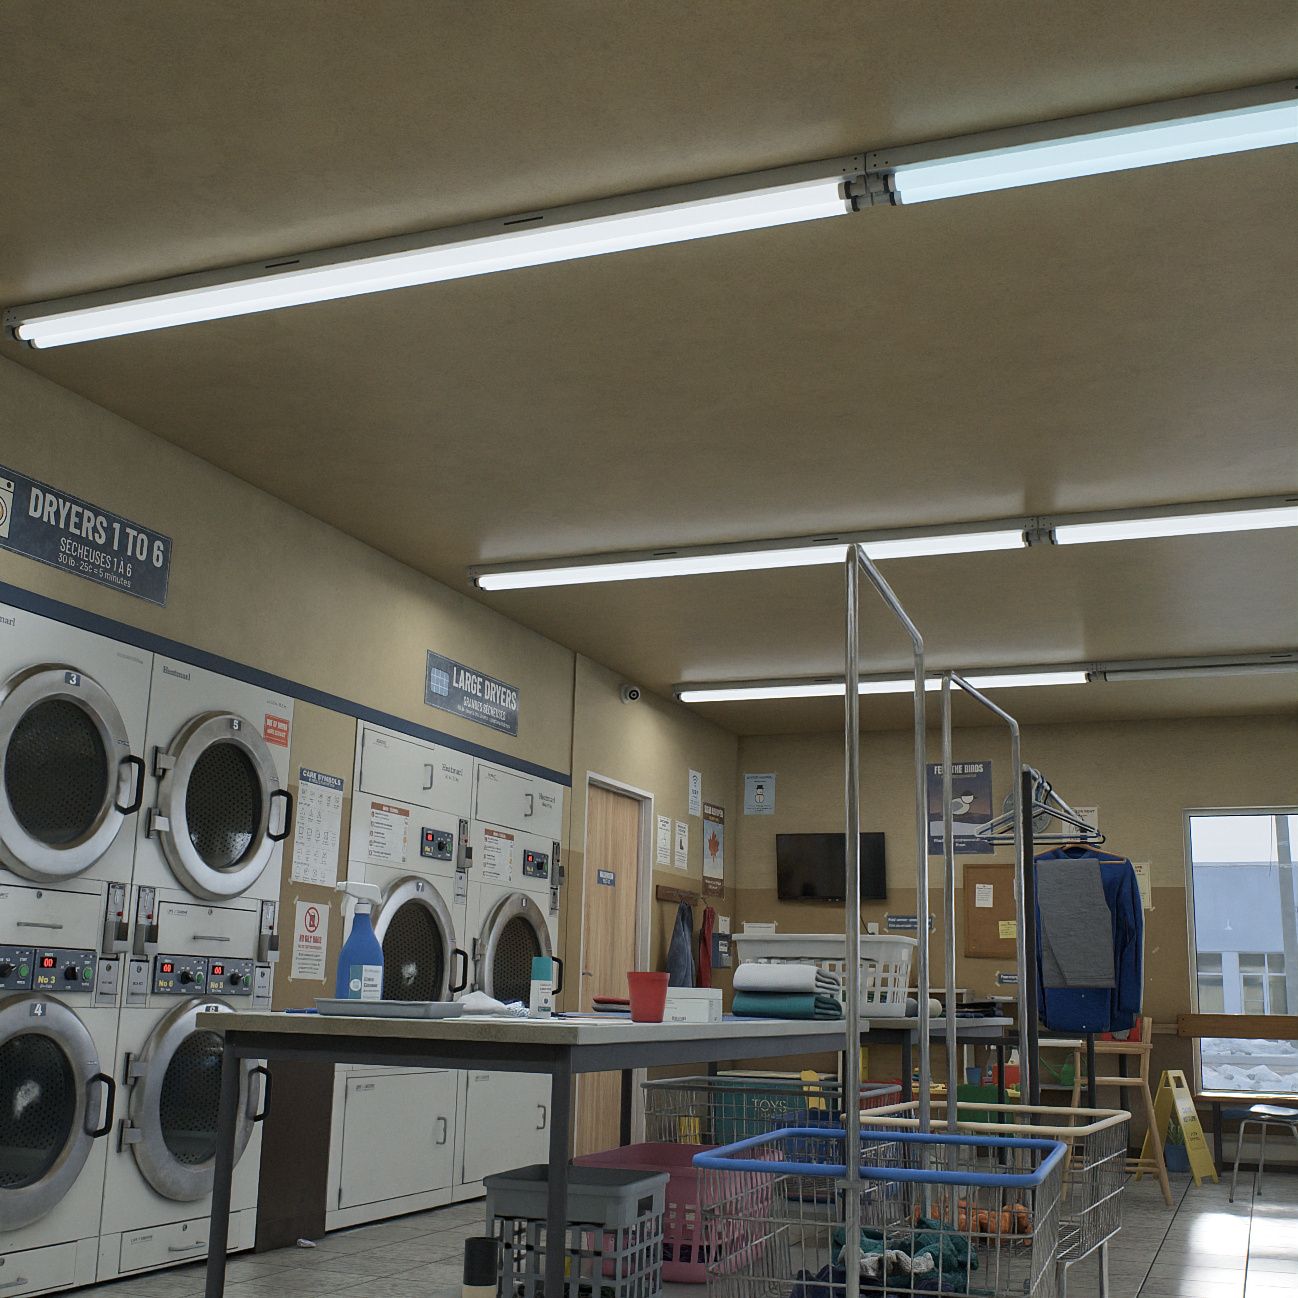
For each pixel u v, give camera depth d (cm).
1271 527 573.7
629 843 887.1
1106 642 761.2
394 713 640.3
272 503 568.0
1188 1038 911.7
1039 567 634.7
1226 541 592.4
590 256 377.9
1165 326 407.4
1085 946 605.0
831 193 329.5
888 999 509.1
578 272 386.5
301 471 540.9
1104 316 402.7
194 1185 495.8
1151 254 368.6
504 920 709.8
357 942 309.3
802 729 1027.0
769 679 870.2
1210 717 946.2
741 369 443.5
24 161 339.6
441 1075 655.6
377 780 621.9
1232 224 353.2
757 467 524.8
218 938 514.7
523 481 545.5
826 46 291.7
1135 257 370.4
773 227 361.3
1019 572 642.8
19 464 450.3
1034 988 492.0
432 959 681.3
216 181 346.6
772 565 611.3
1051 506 557.0
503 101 312.7
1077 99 306.3
